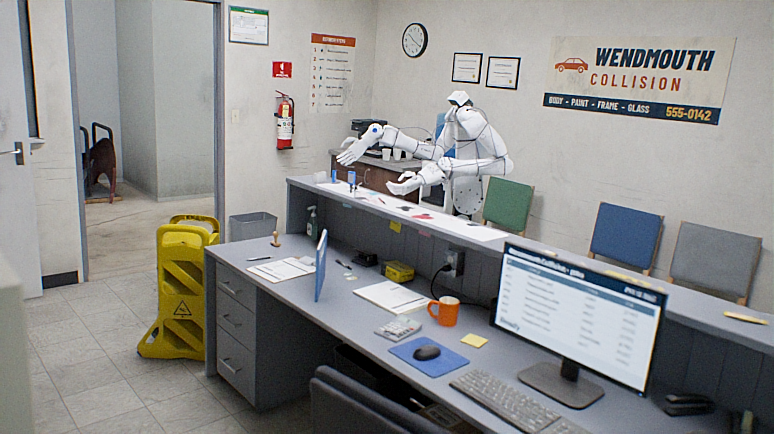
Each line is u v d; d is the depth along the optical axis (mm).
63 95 3857
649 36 3571
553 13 4057
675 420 1687
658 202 3656
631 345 1613
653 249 3580
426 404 2807
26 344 938
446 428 2462
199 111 6710
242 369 2838
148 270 4538
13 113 3568
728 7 3236
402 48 5239
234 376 2919
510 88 4387
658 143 3613
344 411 1305
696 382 1822
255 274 2593
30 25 3643
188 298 3149
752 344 1500
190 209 6408
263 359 2750
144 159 6823
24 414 962
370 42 5465
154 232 5503
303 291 2444
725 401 1763
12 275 941
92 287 4143
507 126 4465
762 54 3139
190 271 3168
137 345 3224
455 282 2565
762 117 3173
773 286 3227
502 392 1727
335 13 5130
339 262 2804
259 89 4808
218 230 3300
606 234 3805
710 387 1792
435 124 5039
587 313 1706
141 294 4082
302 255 2898
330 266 2768
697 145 3442
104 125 7220
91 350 3281
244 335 2777
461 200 3047
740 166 3282
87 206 6238
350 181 2836
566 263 1740
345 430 1319
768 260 3231
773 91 3120
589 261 2045
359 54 5412
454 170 2807
